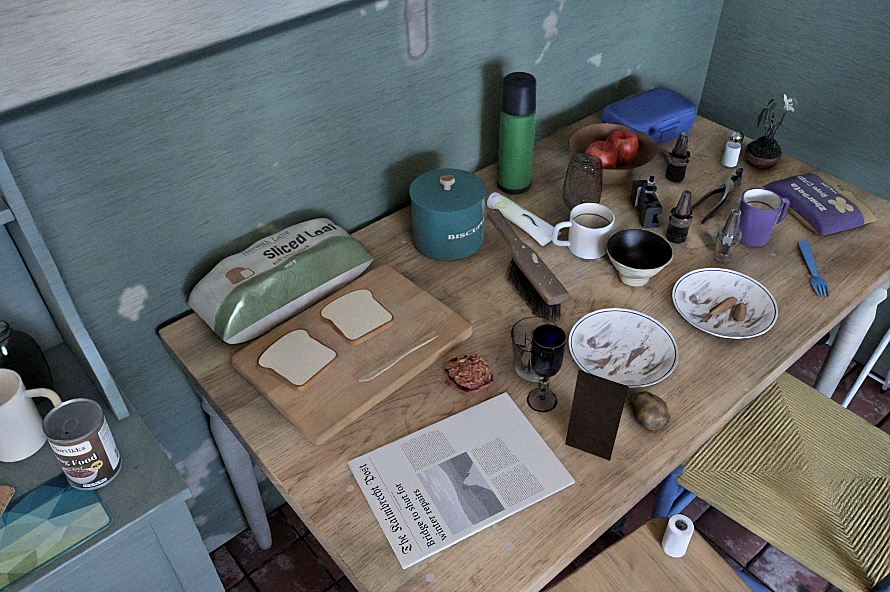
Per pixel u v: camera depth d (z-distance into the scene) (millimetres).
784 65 2088
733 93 2249
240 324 1327
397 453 1186
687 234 1561
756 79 2172
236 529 1917
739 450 1560
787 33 2041
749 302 1428
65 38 1058
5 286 1166
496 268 1519
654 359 1323
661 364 1308
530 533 1089
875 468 1525
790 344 1356
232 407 1265
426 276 1503
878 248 1551
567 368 1320
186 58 1189
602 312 1395
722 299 1436
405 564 1050
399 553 1062
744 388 1283
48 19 1032
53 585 1011
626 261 1493
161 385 1505
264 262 1365
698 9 2078
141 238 1303
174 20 1146
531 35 1688
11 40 1016
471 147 1751
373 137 1534
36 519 1034
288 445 1207
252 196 1412
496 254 1551
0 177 899
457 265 1527
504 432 1214
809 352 2370
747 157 1764
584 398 1116
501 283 1486
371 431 1226
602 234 1491
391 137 1567
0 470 1096
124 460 1106
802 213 1601
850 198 1604
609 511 1114
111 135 1174
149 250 1326
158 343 1445
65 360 1253
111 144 1181
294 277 1368
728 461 1541
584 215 1559
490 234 1600
